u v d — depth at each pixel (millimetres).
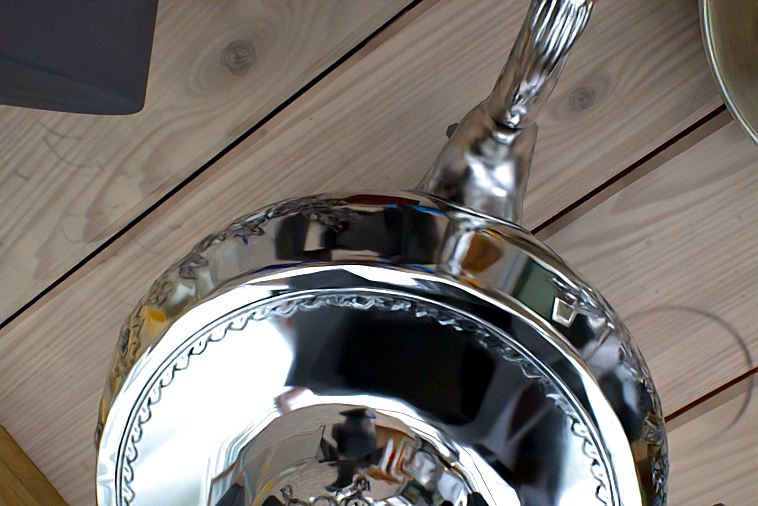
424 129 288
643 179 283
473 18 275
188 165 304
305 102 291
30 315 330
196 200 307
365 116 289
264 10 283
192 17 287
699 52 269
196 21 287
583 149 283
